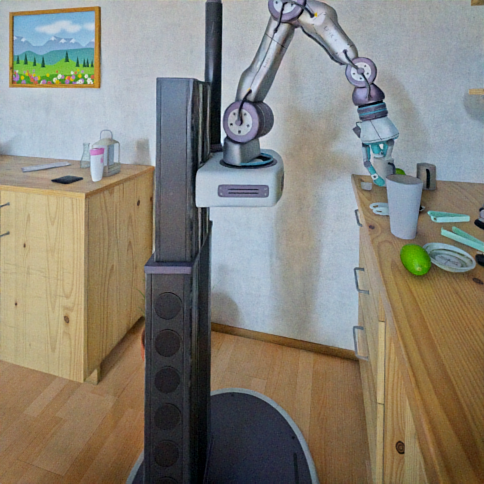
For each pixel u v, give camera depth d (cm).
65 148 162.4
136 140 152.1
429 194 100.7
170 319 56.9
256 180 57.6
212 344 134.6
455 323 43.2
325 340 130.8
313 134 131.5
